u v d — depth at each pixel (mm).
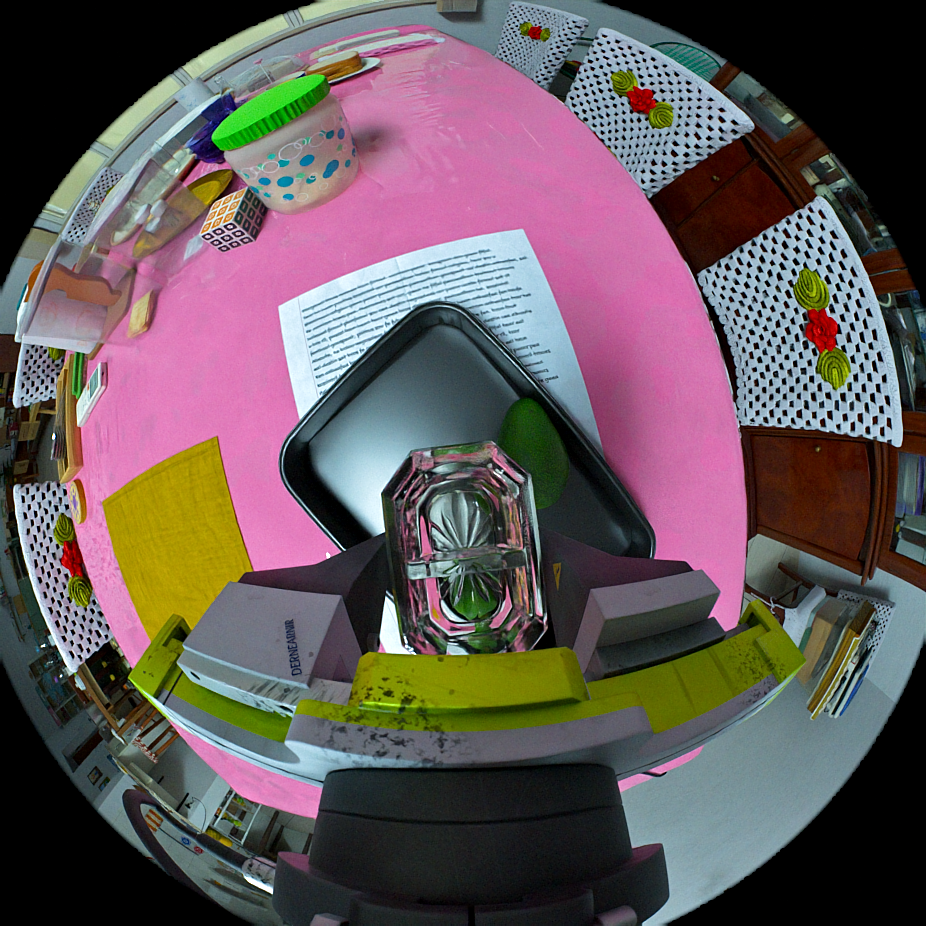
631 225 244
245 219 220
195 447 283
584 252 259
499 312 268
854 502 399
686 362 263
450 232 259
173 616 65
